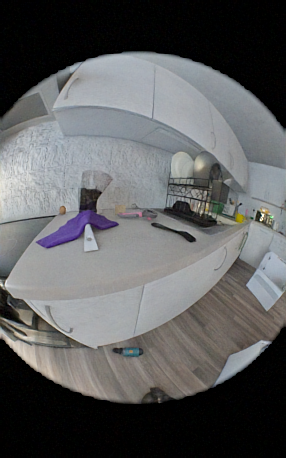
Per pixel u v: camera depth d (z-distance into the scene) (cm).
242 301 68.9
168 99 27.0
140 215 51.2
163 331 61.2
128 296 22.9
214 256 42.3
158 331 61.5
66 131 33.4
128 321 30.3
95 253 22.9
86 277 15.8
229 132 56.6
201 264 36.4
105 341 34.8
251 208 157.0
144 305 28.8
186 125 37.9
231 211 112.1
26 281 10.1
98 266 19.0
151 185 77.5
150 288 25.6
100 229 34.8
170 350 42.3
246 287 87.2
